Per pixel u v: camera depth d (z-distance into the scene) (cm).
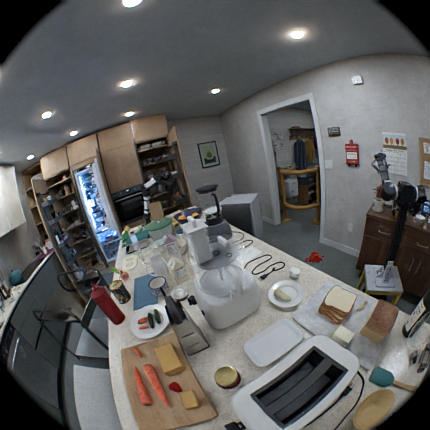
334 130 148.5
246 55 111.0
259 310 55.8
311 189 381.1
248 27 66.2
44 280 116.9
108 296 53.9
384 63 48.3
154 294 71.4
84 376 29.1
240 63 127.4
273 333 44.1
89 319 83.8
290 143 358.2
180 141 330.3
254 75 160.7
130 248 126.0
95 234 238.7
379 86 72.3
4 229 69.6
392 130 84.5
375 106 90.0
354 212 162.1
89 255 276.6
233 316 50.0
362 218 152.9
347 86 106.4
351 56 75.8
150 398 23.3
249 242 105.6
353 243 172.1
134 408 18.1
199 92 196.1
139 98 159.0
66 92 70.8
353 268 154.3
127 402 20.4
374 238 111.3
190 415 19.0
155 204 164.4
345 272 154.5
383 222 99.6
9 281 65.9
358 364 13.8
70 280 185.6
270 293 60.7
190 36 71.9
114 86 107.7
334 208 189.3
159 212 168.3
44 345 55.7
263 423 10.0
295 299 54.7
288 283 63.1
